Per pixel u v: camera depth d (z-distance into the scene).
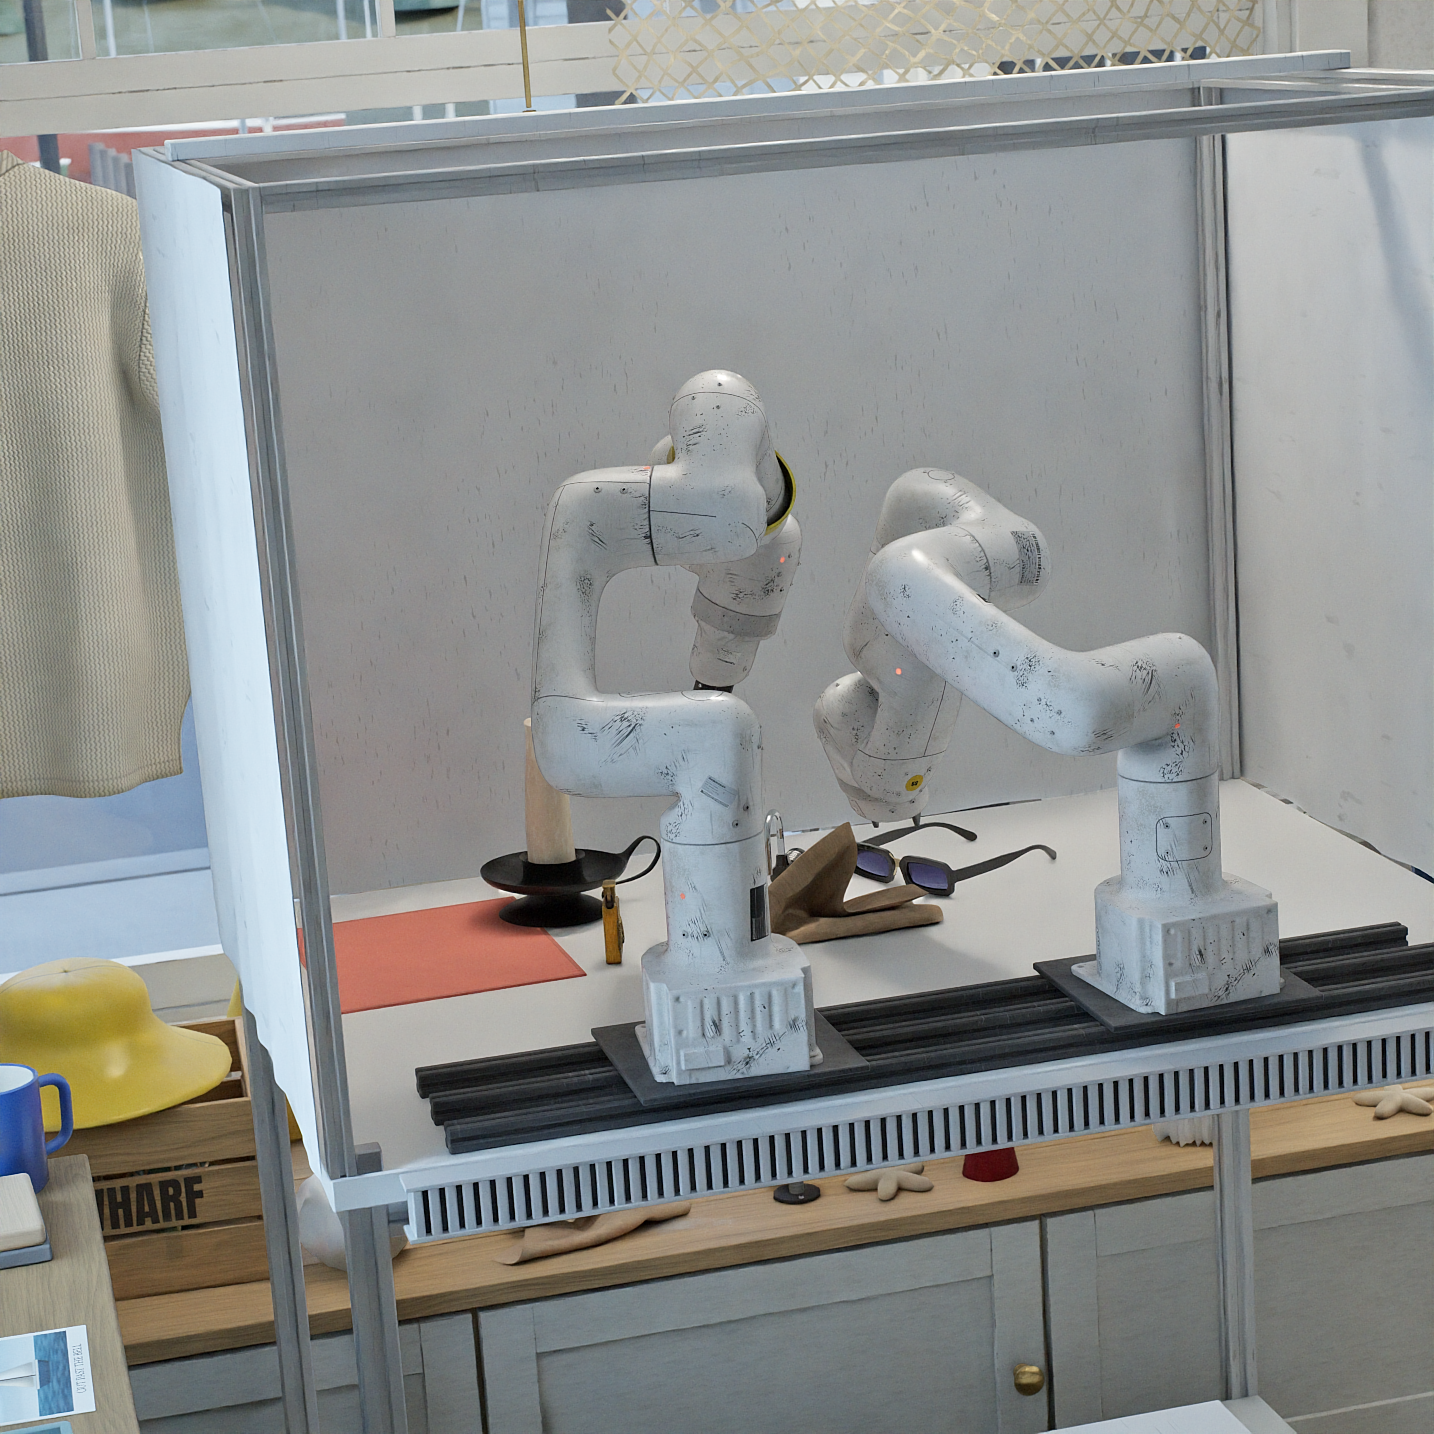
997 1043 2.453
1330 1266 3.507
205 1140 3.247
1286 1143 3.480
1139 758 2.494
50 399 3.329
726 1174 2.370
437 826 3.069
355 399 2.965
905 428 3.106
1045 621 3.190
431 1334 3.244
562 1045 2.579
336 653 3.005
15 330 3.319
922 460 3.118
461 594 3.025
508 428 3.007
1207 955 2.476
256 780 2.438
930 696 2.692
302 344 2.939
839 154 2.264
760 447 2.539
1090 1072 2.444
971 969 2.701
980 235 3.092
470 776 3.063
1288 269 3.010
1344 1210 3.488
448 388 2.982
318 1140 2.311
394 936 2.899
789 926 2.821
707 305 3.034
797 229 3.043
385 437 2.980
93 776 3.394
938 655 2.501
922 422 3.110
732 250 3.030
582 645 2.441
